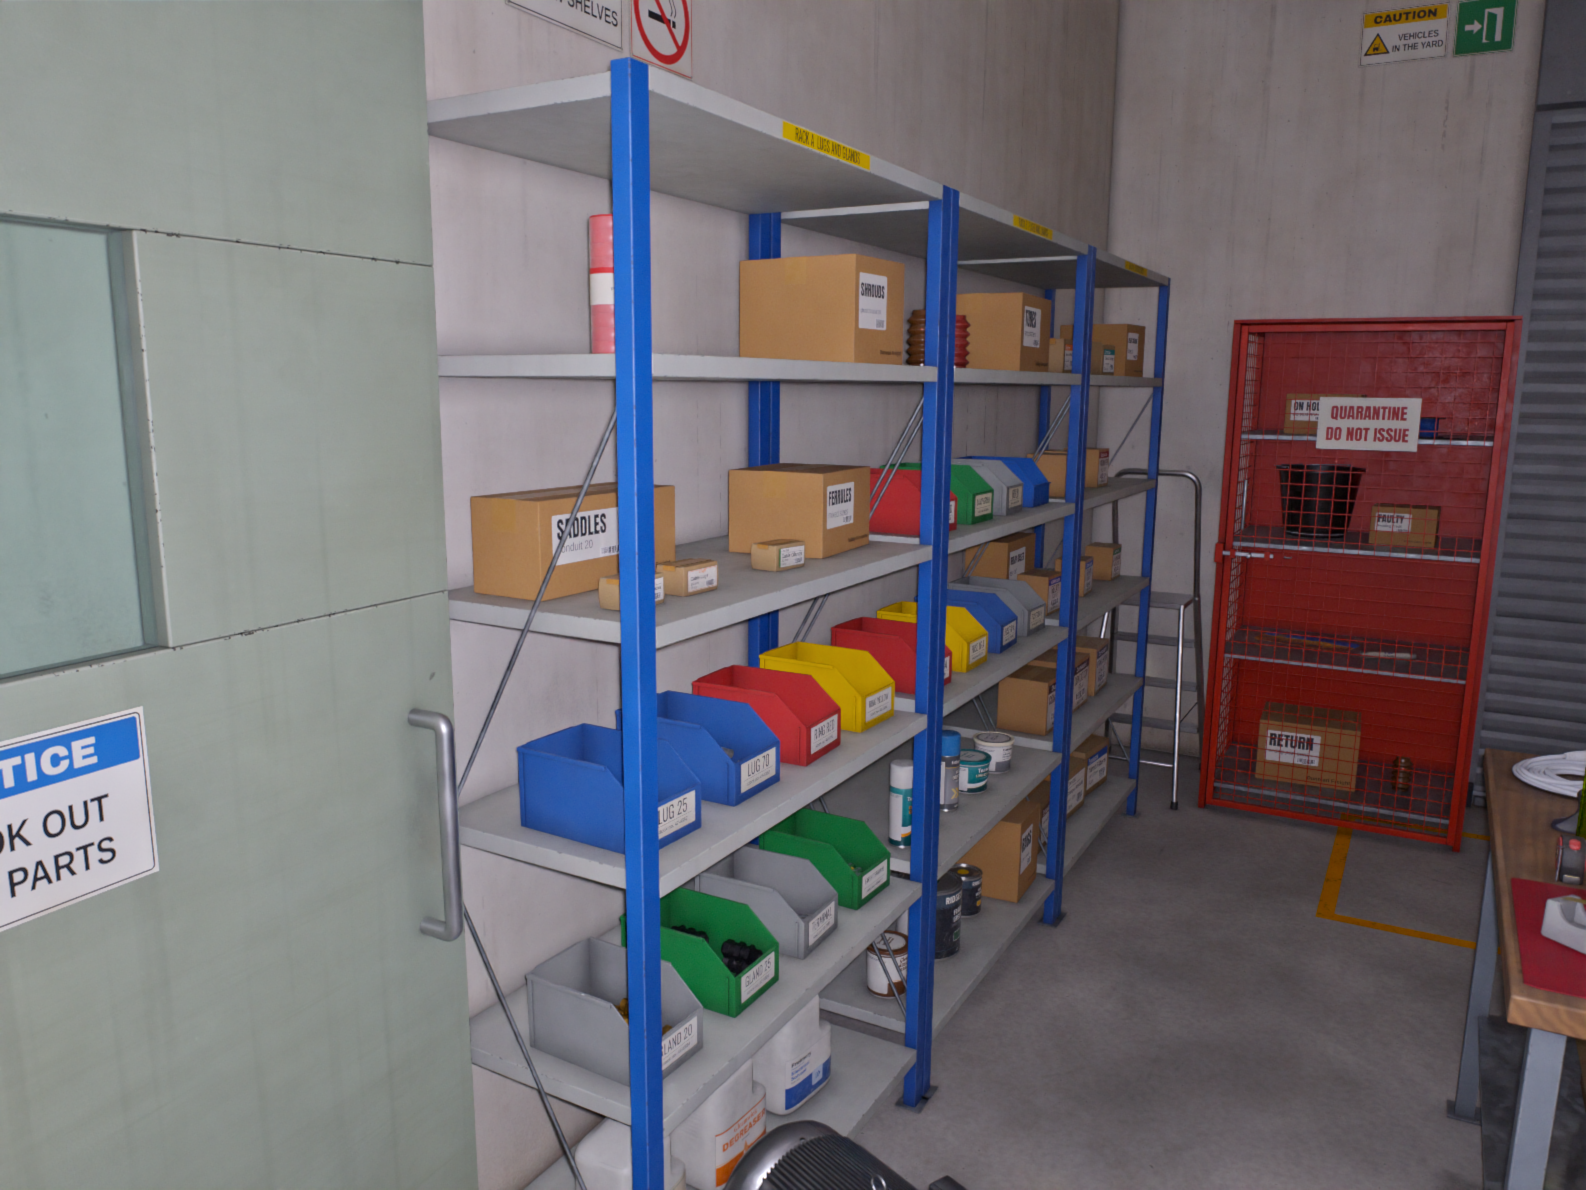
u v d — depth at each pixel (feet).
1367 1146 8.113
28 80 3.167
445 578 4.795
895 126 10.022
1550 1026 4.738
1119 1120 8.411
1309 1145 8.127
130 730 3.615
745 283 7.362
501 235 6.055
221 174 3.719
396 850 4.685
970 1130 8.292
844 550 7.417
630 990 5.304
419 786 4.769
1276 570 15.831
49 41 3.206
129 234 3.489
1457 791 13.168
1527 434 14.058
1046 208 13.814
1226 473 13.966
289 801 4.190
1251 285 15.482
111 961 3.626
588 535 5.885
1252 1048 9.341
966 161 11.498
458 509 5.980
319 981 4.386
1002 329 9.714
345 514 4.300
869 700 7.590
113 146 3.397
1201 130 15.484
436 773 4.850
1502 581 14.410
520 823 5.934
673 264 7.401
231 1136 4.087
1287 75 14.872
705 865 5.618
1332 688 15.708
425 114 4.463
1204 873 12.747
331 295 4.151
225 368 3.800
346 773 4.416
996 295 9.690
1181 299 15.951
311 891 4.315
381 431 4.418
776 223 8.215
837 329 7.056
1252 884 12.466
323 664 4.272
